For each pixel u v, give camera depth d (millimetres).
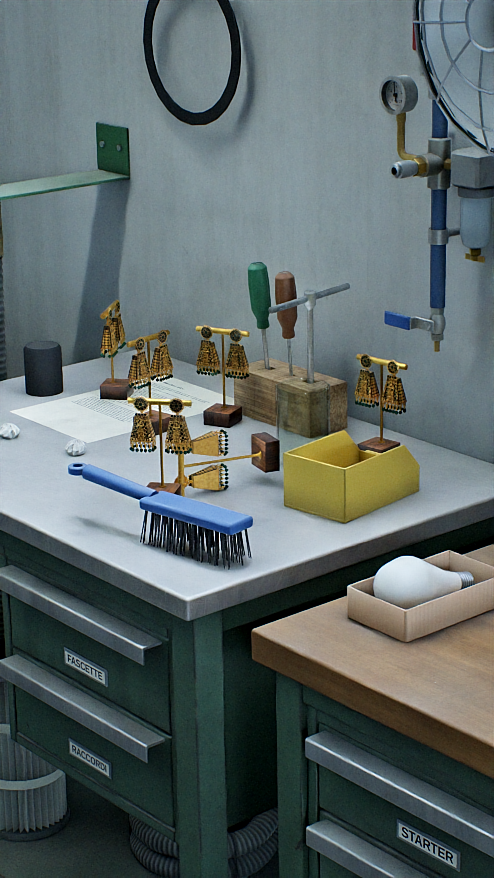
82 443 2790
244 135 3025
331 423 2862
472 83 2054
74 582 2528
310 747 2206
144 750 2428
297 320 3022
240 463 2742
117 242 3356
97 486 2661
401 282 2819
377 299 2867
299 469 2537
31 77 3453
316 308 2980
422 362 2821
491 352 2707
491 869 2054
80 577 2504
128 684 2481
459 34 2157
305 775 2273
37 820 3141
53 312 3564
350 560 2444
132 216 3305
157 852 3016
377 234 2837
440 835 2107
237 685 2459
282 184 2980
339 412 2868
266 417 2911
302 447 2574
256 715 2493
